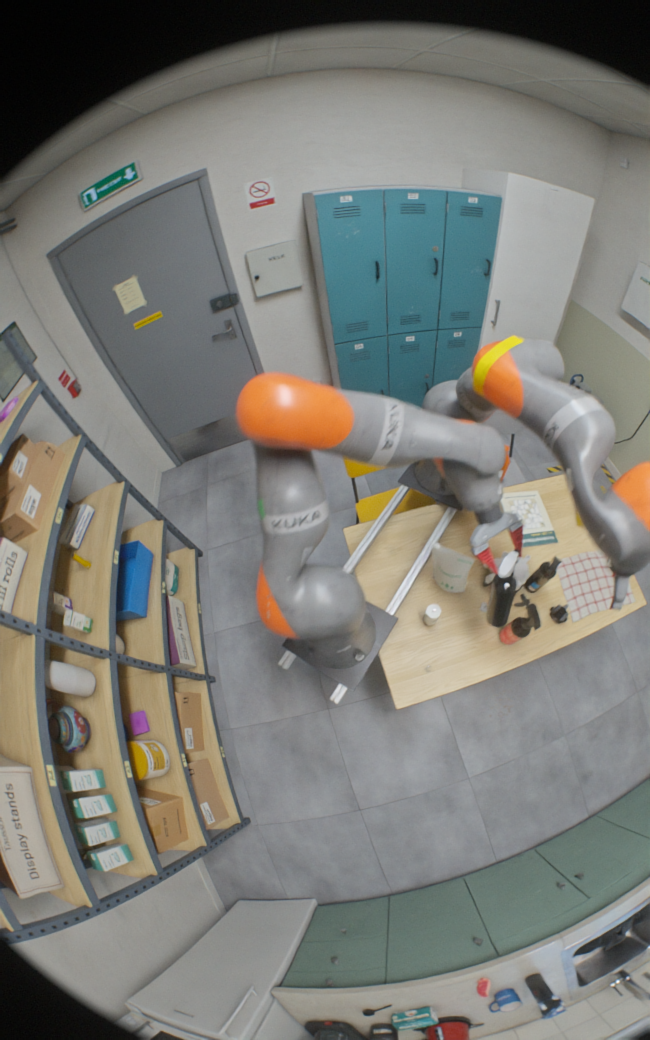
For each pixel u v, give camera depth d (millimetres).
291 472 560
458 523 1266
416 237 1047
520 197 845
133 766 901
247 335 1677
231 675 1719
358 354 1624
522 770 1467
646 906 454
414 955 586
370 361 1690
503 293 1422
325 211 842
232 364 1838
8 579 593
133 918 478
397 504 1283
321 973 496
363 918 908
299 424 454
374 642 1038
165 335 1436
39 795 371
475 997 330
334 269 1129
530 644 1060
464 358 1819
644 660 1675
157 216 739
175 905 759
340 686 990
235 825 1213
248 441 2492
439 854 1277
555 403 485
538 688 1660
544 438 536
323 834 1338
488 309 1517
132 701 1174
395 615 1118
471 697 1659
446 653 1059
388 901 1042
